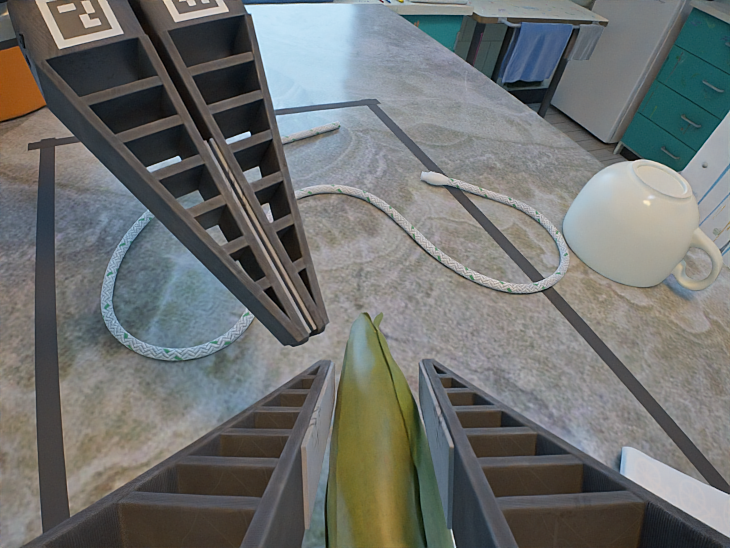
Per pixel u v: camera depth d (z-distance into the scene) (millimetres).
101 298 296
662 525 59
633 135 2338
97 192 377
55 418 243
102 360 272
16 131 424
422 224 403
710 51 1880
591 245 383
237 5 140
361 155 467
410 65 653
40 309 290
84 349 275
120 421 248
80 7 118
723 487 263
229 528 65
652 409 299
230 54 157
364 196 411
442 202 430
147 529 65
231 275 125
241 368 282
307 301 130
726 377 326
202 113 127
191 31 134
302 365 290
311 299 131
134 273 322
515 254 392
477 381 298
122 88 119
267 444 91
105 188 382
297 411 104
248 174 420
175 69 128
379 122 521
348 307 327
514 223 423
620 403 299
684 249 358
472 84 636
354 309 327
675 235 346
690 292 390
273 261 131
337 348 302
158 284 319
